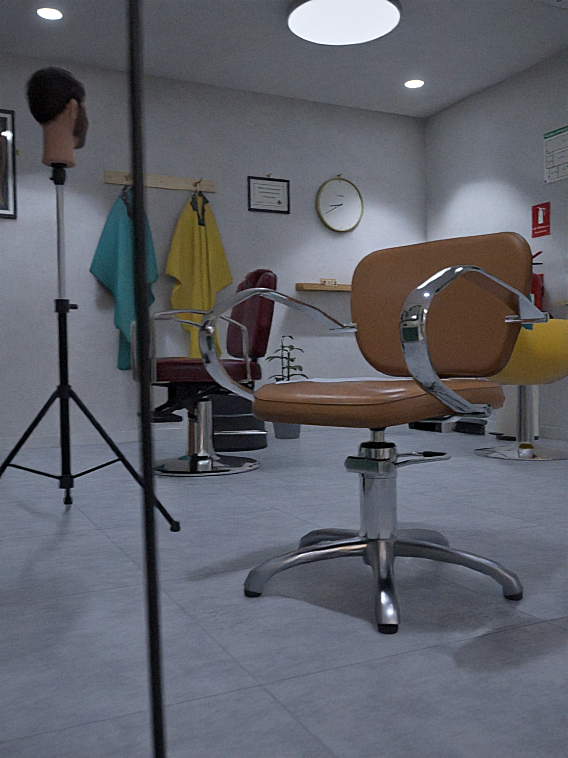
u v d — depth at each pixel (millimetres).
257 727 1021
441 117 5344
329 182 5147
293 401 1533
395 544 1618
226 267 4759
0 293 4254
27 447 4325
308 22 3831
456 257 1779
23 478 3236
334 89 4890
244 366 3298
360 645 1306
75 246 4431
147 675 1194
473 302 1721
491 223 4901
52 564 1856
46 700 1111
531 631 1361
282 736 996
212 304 4677
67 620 1453
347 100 5102
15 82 4265
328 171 5168
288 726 1022
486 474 3167
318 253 5148
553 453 3640
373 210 5335
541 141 4487
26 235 4309
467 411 1372
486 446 4144
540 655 1252
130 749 968
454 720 1033
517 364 3535
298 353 5096
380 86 4847
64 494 2832
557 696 1101
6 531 2226
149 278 4516
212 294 4680
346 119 5222
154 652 365
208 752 958
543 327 3509
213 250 4715
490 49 4286
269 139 4968
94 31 3980
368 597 1567
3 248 4256
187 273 4675
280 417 1553
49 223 4364
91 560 1888
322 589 1625
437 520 2293
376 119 5330
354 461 1630
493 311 1674
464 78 4728
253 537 2108
